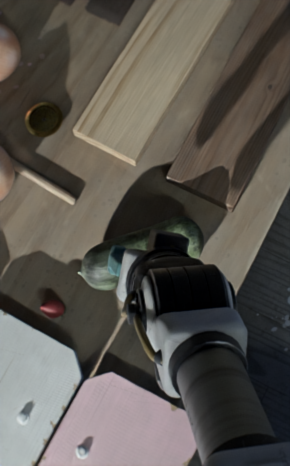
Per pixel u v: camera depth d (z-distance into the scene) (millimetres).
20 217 840
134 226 830
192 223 782
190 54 871
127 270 626
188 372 440
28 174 844
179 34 880
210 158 830
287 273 1617
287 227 1648
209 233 824
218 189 819
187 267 526
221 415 394
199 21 885
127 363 785
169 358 464
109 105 856
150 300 504
